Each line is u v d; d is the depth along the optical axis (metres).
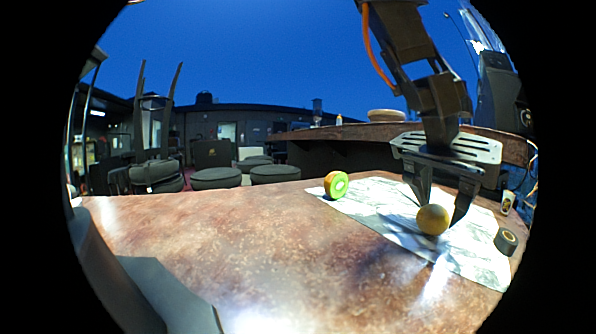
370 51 0.073
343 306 0.064
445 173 0.433
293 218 0.198
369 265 0.102
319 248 0.134
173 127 4.090
